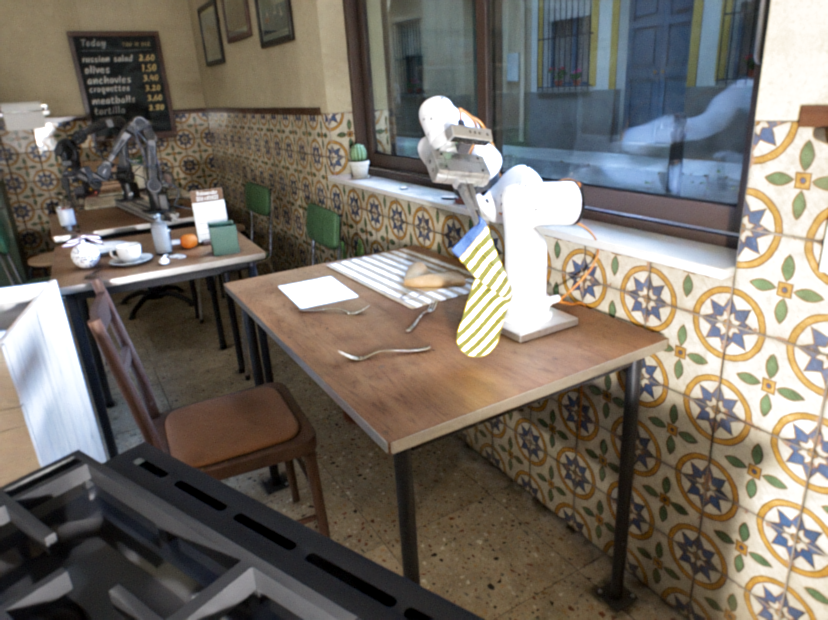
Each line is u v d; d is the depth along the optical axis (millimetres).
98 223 2917
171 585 499
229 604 439
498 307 1183
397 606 448
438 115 1200
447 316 1492
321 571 485
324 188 2941
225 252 2192
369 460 2207
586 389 1627
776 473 1198
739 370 1217
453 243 2040
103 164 2721
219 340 3244
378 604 451
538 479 1918
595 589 1596
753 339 1176
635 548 1600
